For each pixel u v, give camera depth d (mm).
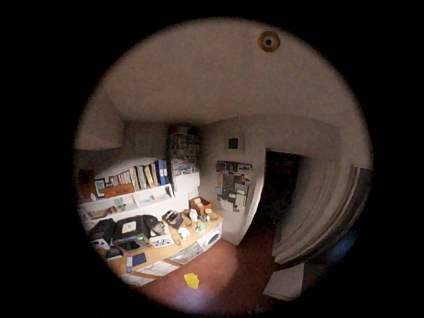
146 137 504
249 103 419
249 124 644
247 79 171
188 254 442
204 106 499
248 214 762
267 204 1799
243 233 828
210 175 1079
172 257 240
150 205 485
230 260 568
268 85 167
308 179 559
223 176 919
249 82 192
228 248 889
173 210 892
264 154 601
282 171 1585
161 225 501
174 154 676
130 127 268
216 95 353
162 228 470
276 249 488
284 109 325
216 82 218
